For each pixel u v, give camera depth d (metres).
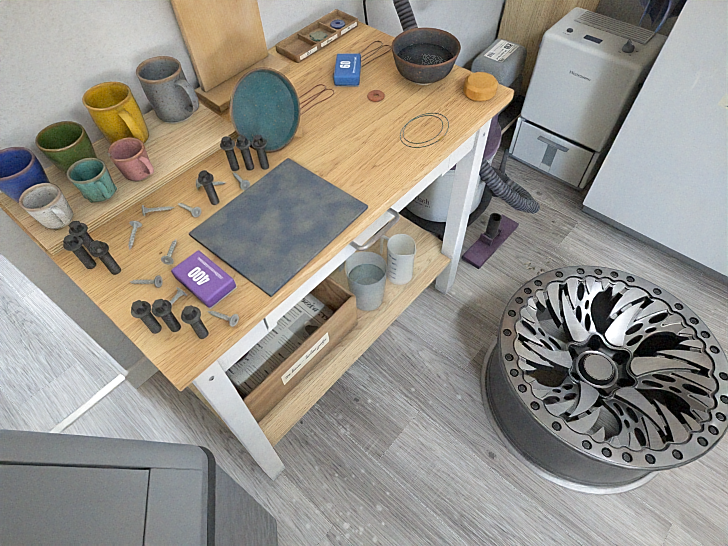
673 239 1.589
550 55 1.623
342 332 1.303
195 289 0.734
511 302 1.299
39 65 0.836
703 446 1.086
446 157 0.957
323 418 1.411
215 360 0.716
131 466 0.644
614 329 1.298
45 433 0.598
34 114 0.870
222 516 0.776
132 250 0.812
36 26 0.804
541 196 1.896
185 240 0.822
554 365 1.250
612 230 1.790
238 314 0.736
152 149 0.929
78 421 1.425
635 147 1.478
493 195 1.811
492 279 1.677
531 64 1.991
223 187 0.893
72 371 1.516
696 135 1.344
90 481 0.599
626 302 1.311
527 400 1.144
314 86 1.065
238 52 1.041
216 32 0.977
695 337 1.239
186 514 0.663
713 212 1.448
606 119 1.633
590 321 1.326
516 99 2.055
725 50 1.184
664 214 1.554
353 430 1.389
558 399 1.183
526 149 1.924
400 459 1.341
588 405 1.166
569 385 1.245
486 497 1.282
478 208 1.767
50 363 1.533
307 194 0.867
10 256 0.976
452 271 1.548
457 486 1.299
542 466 1.298
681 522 1.244
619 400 1.211
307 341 1.165
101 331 1.263
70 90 0.893
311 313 1.370
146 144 0.938
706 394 1.164
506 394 1.304
